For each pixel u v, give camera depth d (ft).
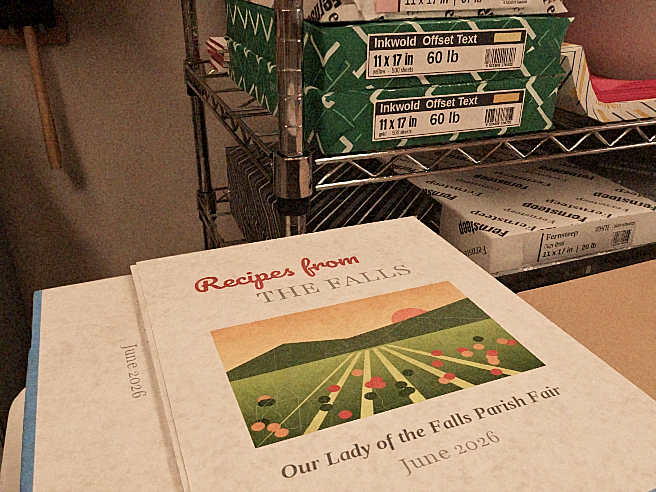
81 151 4.097
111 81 3.981
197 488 0.785
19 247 4.215
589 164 3.245
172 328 1.114
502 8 1.952
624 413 0.913
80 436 0.905
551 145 3.562
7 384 3.388
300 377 0.988
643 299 2.035
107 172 4.217
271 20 2.195
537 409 0.921
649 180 3.027
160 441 0.897
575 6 2.795
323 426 0.887
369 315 1.155
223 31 4.103
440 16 1.886
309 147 3.354
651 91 2.336
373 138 1.927
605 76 2.695
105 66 3.930
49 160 3.811
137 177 4.307
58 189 4.147
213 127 4.353
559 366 1.016
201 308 1.176
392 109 1.908
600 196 2.737
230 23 2.851
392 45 1.818
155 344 1.076
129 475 0.839
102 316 1.200
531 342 1.077
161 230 4.538
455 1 1.875
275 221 2.592
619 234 2.574
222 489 0.783
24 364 3.970
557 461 0.828
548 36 2.009
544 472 0.810
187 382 0.976
